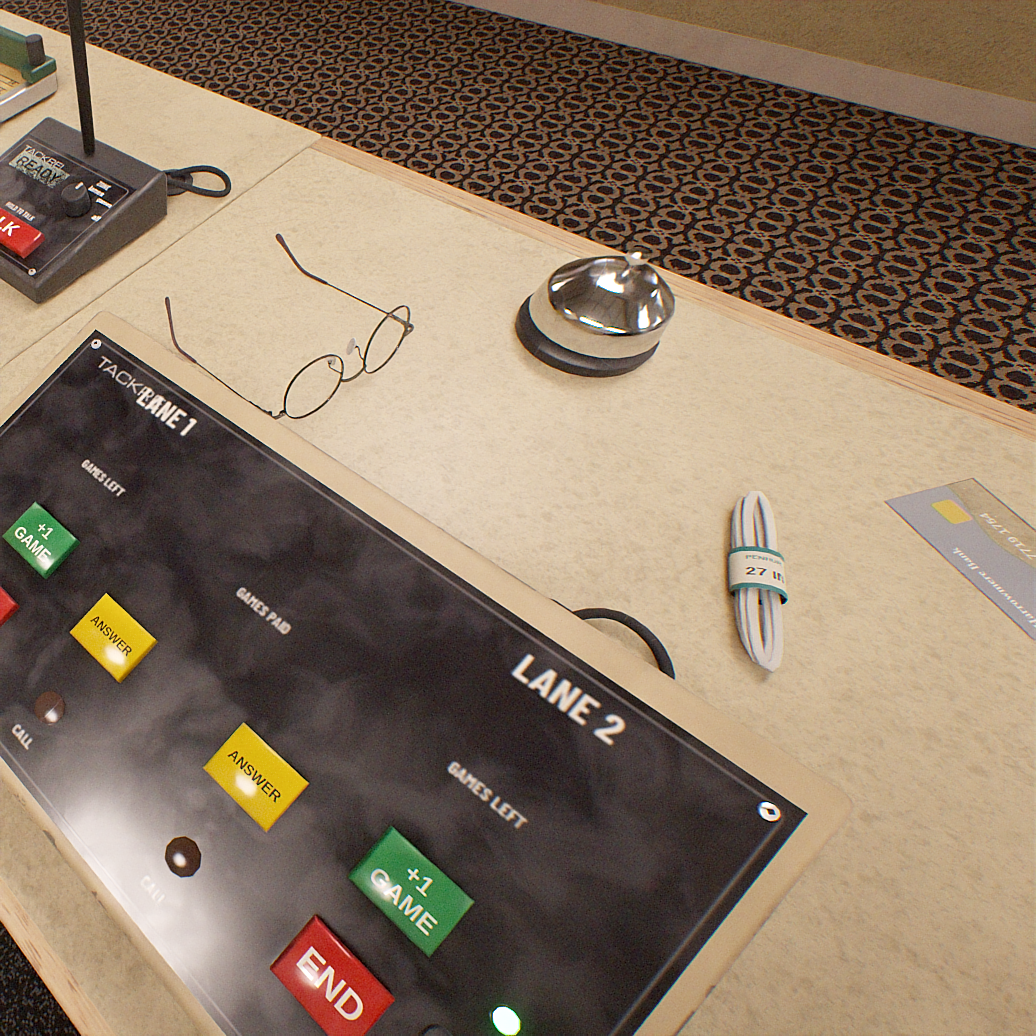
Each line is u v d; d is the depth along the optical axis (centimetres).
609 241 181.4
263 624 28.6
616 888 22.2
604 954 21.6
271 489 30.8
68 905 29.6
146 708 28.7
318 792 25.7
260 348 46.3
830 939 26.2
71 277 51.2
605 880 22.3
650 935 21.5
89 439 34.6
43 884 30.2
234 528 30.6
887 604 32.7
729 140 198.7
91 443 34.5
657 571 34.8
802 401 39.3
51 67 65.3
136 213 52.0
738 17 208.5
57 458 34.7
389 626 27.1
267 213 54.2
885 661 31.3
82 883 27.4
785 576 33.9
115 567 31.5
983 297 157.8
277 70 248.8
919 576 33.2
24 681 30.7
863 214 176.5
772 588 32.3
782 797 21.8
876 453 37.0
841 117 198.8
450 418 41.4
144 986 27.7
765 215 180.2
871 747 29.5
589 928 22.0
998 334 151.8
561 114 214.8
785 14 201.0
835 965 25.7
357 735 26.0
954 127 190.6
